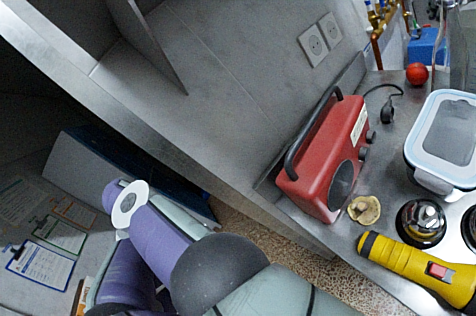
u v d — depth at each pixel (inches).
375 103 13.33
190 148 10.28
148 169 60.67
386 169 9.91
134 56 6.48
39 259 15.63
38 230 19.05
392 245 6.34
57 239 22.29
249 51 9.62
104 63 5.77
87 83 5.64
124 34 5.08
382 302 23.77
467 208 4.90
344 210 10.70
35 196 22.96
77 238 27.54
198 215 63.37
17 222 15.16
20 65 24.29
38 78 39.16
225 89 9.96
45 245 18.80
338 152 8.19
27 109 34.17
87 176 37.16
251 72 10.33
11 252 11.06
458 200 5.48
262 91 11.33
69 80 4.99
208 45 8.24
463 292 2.72
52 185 30.46
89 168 36.92
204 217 65.18
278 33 9.97
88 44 3.92
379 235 7.27
